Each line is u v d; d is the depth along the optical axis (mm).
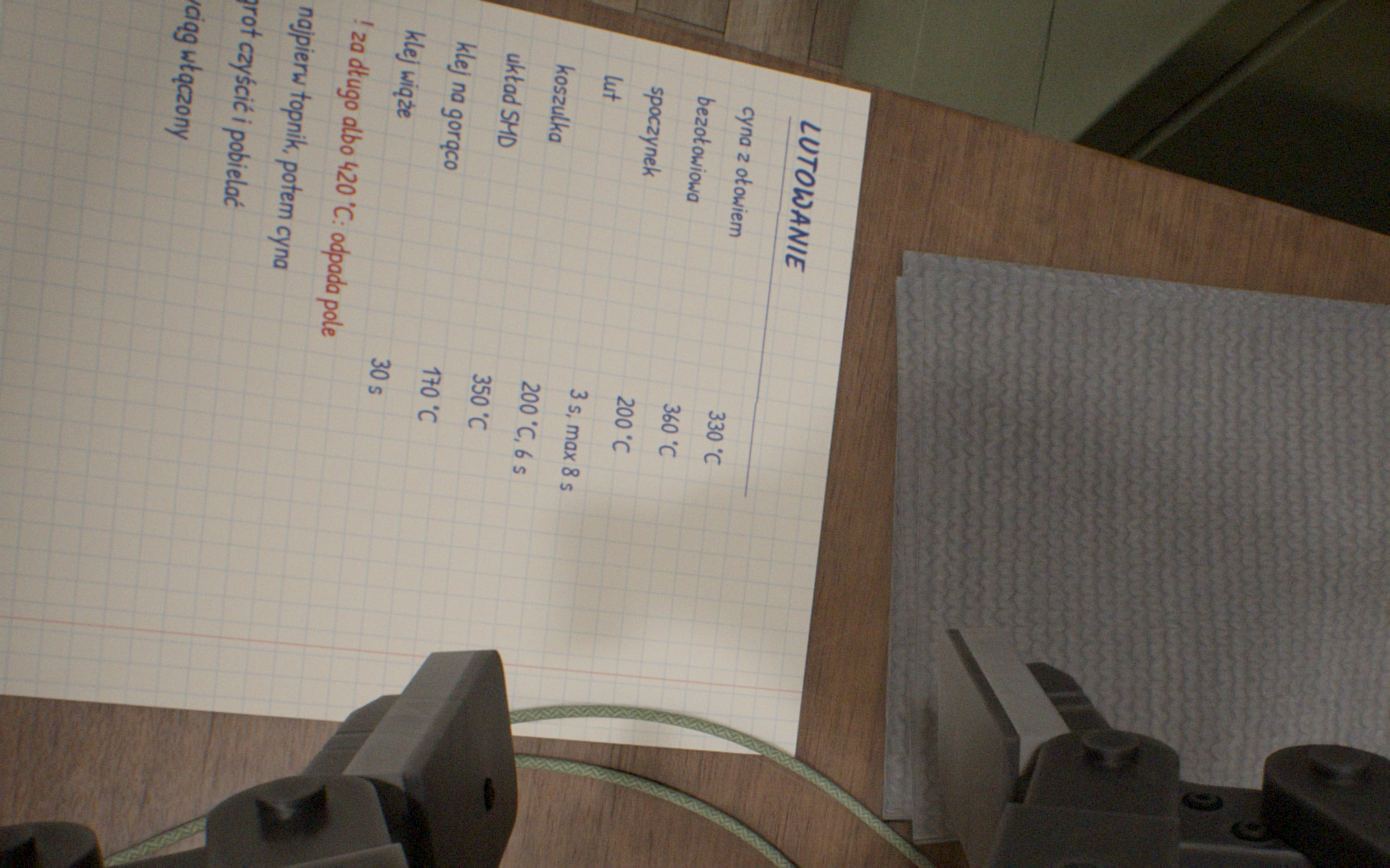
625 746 259
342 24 235
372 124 237
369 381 240
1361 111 329
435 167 241
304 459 238
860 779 273
